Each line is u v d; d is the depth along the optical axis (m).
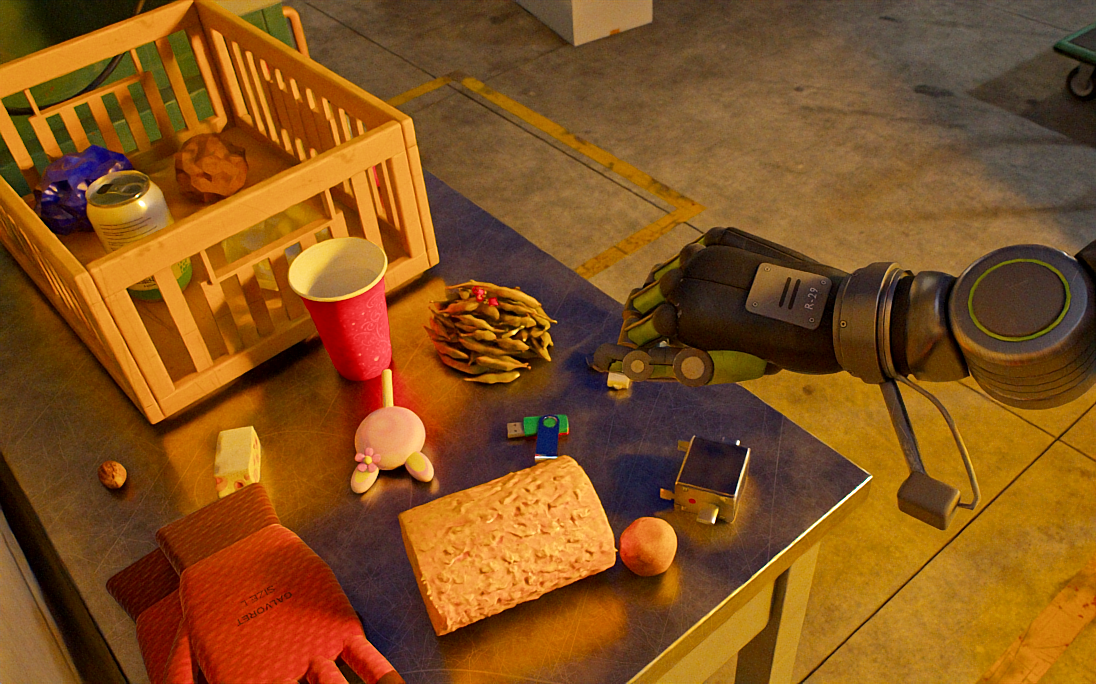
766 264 0.529
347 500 0.738
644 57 3.032
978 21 3.055
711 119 2.735
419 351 0.855
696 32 3.132
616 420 0.779
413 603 0.668
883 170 2.495
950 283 0.469
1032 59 2.857
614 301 0.886
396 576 0.685
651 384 0.806
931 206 2.369
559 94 2.898
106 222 0.836
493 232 0.976
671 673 0.738
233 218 0.749
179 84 1.071
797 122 2.692
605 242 2.353
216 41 1.056
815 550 0.787
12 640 0.481
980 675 1.491
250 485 0.703
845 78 2.851
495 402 0.803
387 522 0.720
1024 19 3.043
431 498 0.734
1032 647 1.518
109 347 0.734
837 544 1.681
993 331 0.444
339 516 0.728
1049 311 0.434
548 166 2.616
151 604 0.661
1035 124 2.603
